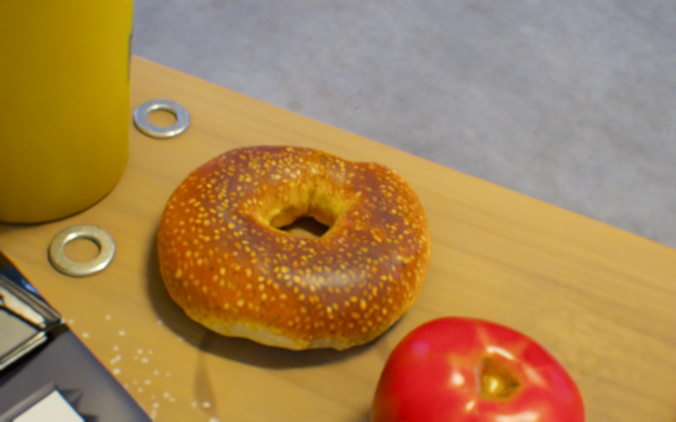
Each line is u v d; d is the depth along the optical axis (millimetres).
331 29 1936
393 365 270
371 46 1918
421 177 395
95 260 331
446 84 1872
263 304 303
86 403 251
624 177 1764
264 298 303
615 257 382
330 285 308
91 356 262
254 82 1770
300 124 406
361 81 1830
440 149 1728
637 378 340
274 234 321
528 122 1831
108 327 315
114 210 352
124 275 332
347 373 319
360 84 1823
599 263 378
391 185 355
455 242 372
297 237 322
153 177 368
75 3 278
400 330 336
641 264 382
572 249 381
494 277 362
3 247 331
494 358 267
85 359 260
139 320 319
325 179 354
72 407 250
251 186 337
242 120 401
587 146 1810
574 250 380
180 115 392
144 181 366
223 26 1878
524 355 268
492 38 2017
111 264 334
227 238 312
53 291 322
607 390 333
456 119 1798
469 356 263
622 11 2193
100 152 334
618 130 1864
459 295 353
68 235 337
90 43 294
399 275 323
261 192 338
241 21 1900
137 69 413
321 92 1784
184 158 379
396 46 1934
